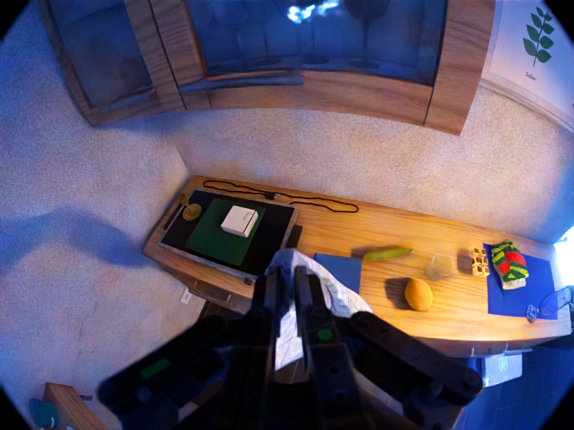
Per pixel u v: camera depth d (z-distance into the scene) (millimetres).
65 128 382
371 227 699
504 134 371
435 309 499
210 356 76
